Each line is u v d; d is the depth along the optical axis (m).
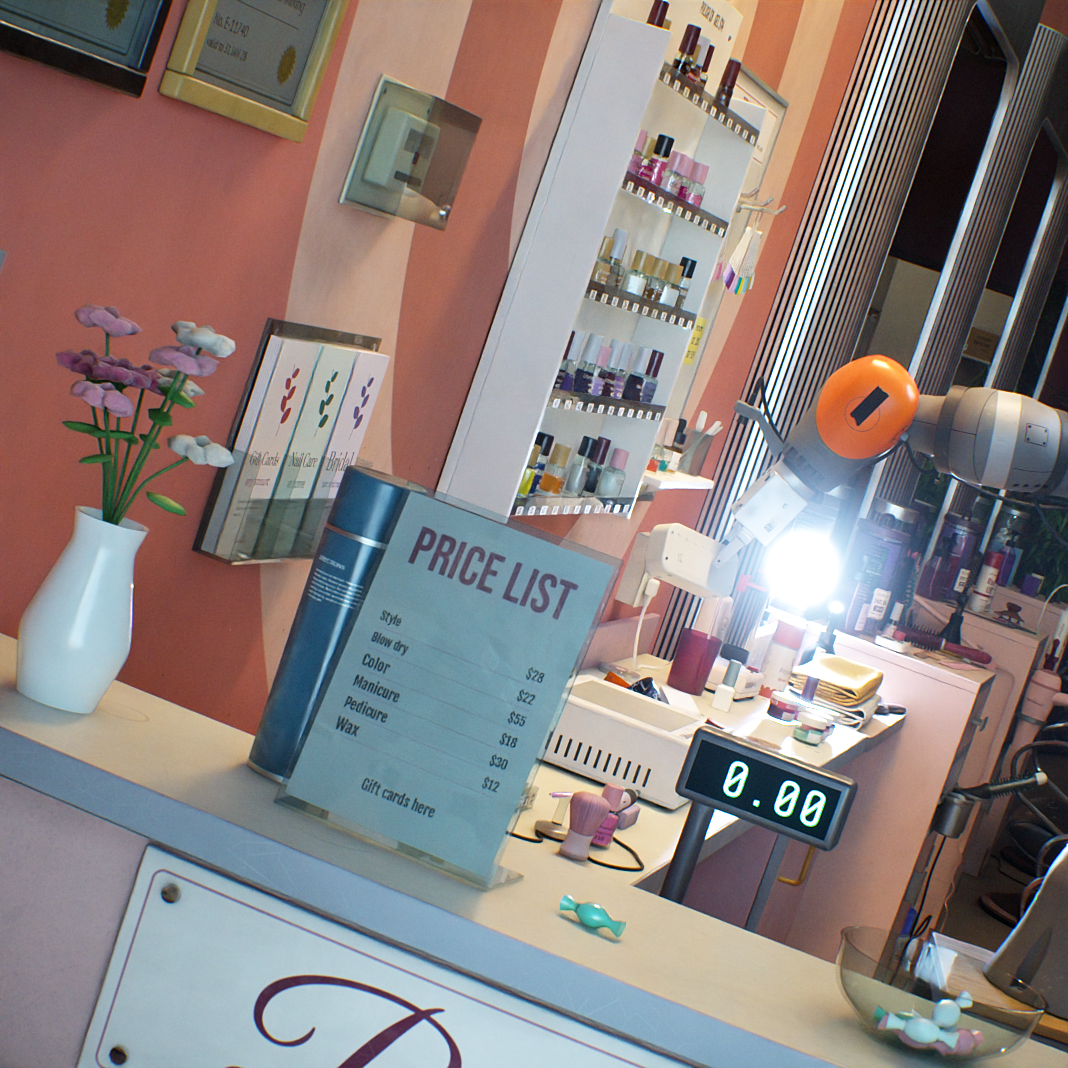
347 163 2.512
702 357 4.308
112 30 1.938
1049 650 7.173
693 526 4.727
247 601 2.674
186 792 1.668
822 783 1.898
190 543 2.472
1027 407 3.684
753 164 4.105
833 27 4.388
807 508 4.992
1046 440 3.671
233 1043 1.755
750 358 4.688
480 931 1.590
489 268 3.053
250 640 2.723
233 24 2.136
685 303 3.723
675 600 4.753
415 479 3.068
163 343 2.252
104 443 2.208
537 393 3.118
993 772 7.042
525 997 1.712
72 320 2.068
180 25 2.058
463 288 2.988
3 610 2.132
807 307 4.691
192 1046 1.763
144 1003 1.772
